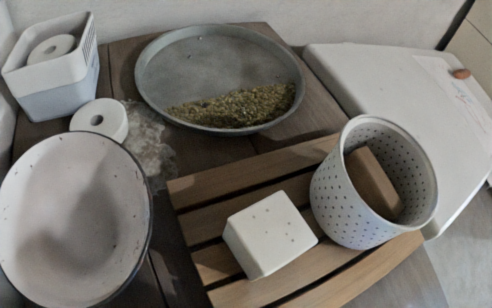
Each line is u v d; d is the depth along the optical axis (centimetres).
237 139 43.1
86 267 28.4
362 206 23.8
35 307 23.2
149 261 31.0
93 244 30.2
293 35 78.4
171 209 35.2
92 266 28.7
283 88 50.9
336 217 28.7
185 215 31.7
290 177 41.1
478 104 77.7
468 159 55.5
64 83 33.2
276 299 28.0
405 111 58.5
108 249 30.4
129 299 27.7
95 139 29.3
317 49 64.5
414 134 54.5
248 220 25.7
